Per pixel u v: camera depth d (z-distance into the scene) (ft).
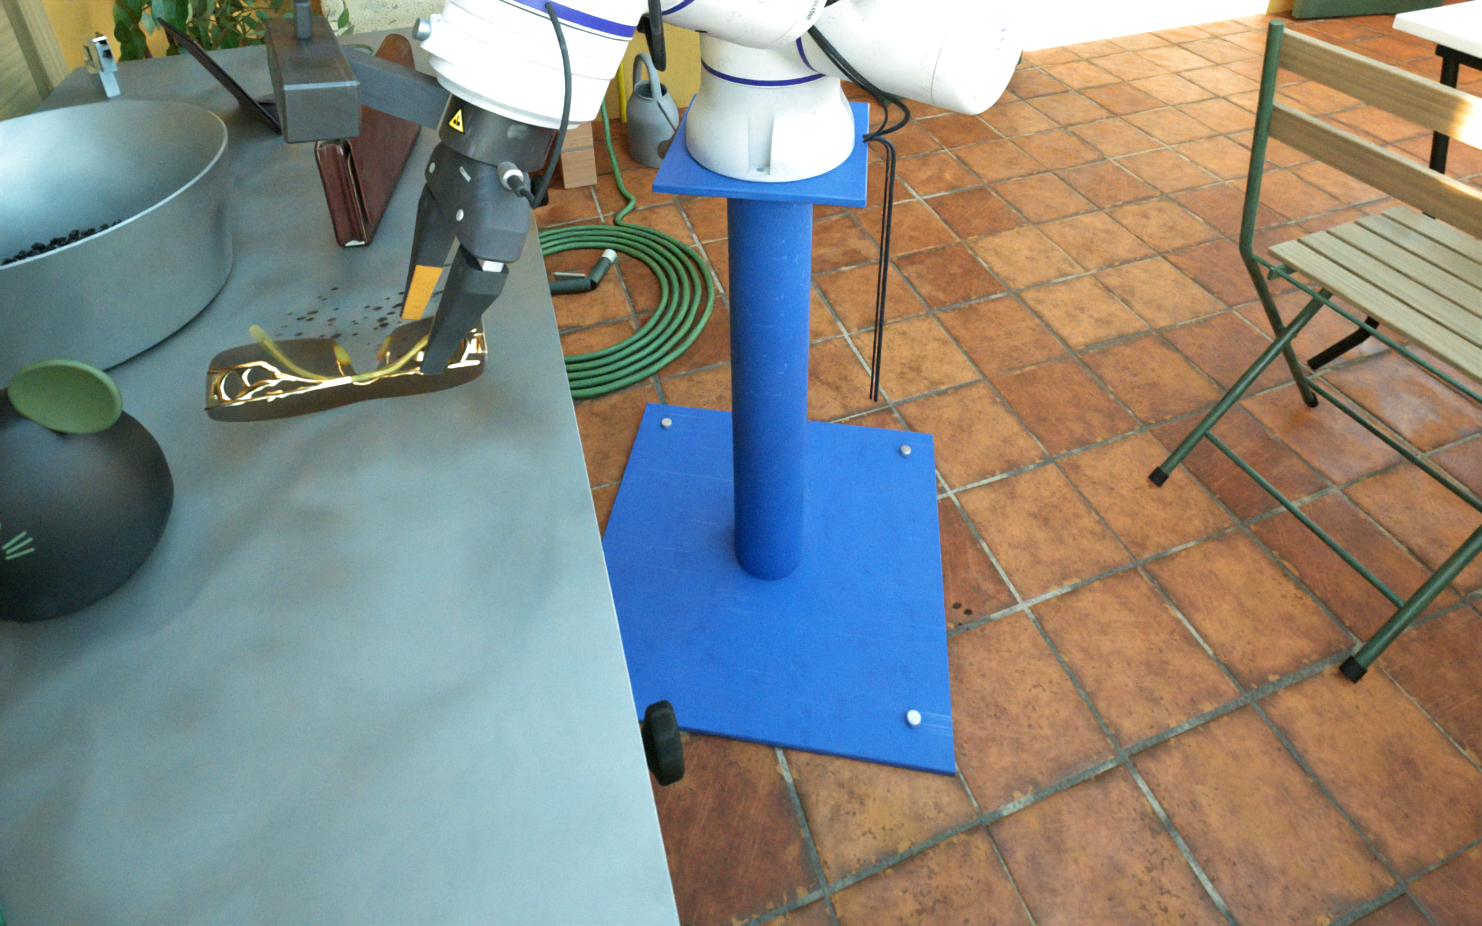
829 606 4.026
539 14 1.363
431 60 1.422
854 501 4.546
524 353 1.699
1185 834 3.239
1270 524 4.430
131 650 1.178
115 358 1.662
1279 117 3.762
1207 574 4.185
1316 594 4.084
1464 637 3.891
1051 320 5.884
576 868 0.951
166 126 2.046
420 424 1.537
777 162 2.946
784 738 3.521
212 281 1.833
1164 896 3.074
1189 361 5.512
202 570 1.285
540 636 1.187
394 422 1.542
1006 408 5.171
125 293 1.618
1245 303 6.021
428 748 1.062
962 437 4.976
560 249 6.667
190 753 1.061
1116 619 3.990
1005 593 4.112
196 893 0.936
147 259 1.631
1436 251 4.109
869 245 6.713
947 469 4.773
